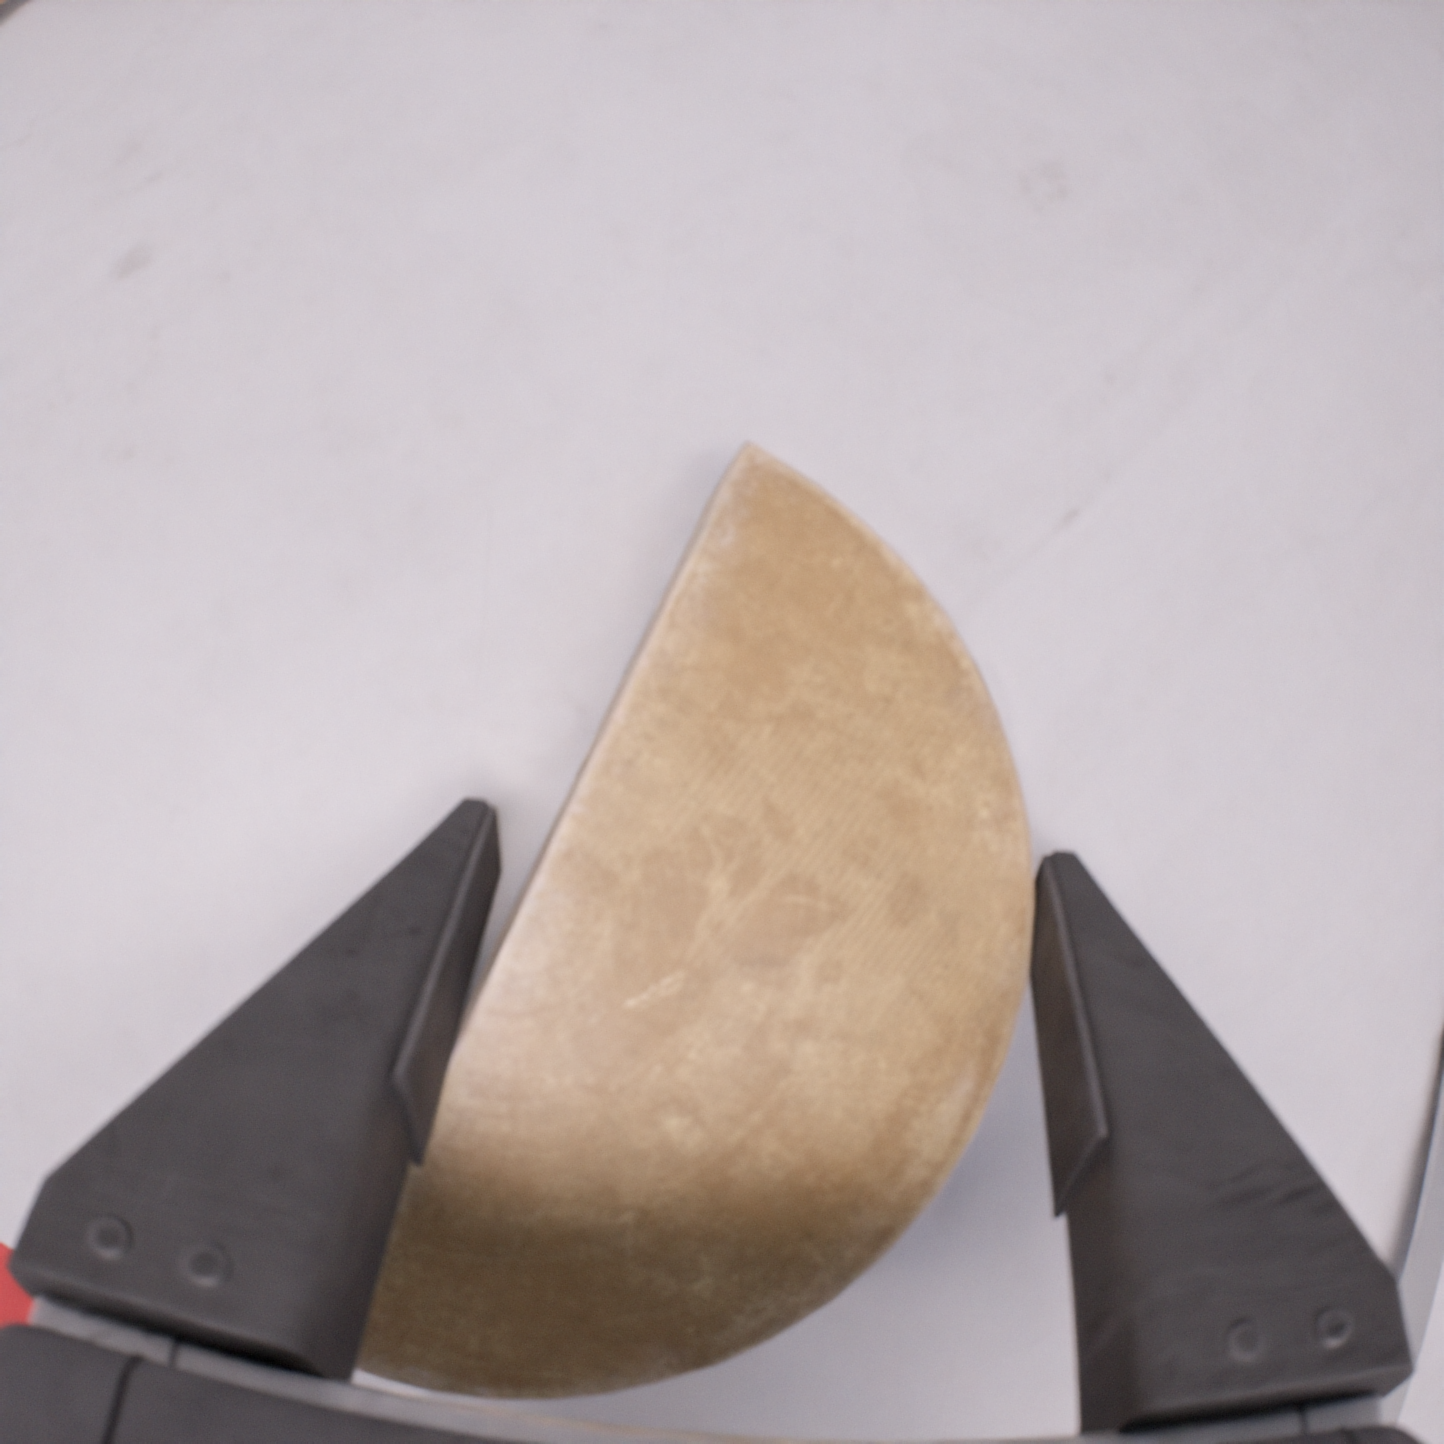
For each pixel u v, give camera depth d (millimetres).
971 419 189
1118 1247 105
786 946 148
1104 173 198
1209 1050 124
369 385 179
